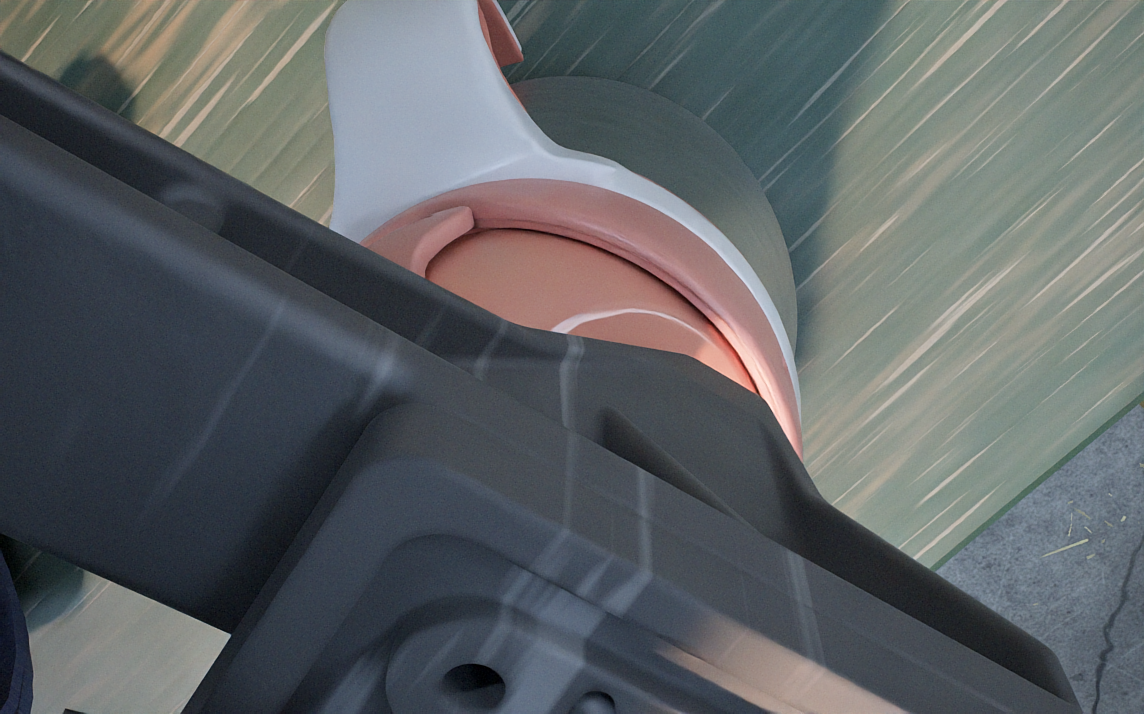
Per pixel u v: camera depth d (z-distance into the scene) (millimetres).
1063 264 293
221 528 75
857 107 284
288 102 289
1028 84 282
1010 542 898
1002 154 286
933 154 287
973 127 285
